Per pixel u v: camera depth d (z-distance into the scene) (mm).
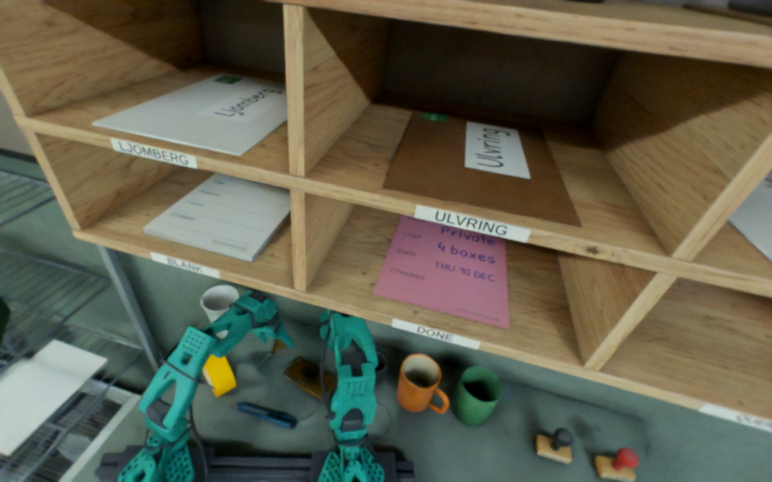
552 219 293
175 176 566
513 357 369
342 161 345
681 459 842
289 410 741
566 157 402
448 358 857
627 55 423
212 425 704
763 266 270
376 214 532
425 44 497
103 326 1237
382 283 419
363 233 493
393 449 699
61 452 1272
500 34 468
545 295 429
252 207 502
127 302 1015
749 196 359
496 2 220
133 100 422
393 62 521
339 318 582
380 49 470
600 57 454
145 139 346
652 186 311
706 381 354
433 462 687
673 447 826
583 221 298
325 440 701
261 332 782
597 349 337
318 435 707
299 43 251
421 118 453
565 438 671
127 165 487
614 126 411
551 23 207
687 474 866
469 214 292
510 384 832
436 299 407
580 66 465
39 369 1069
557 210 305
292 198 330
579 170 378
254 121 398
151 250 430
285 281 410
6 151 852
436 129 428
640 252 271
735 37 191
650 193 312
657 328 403
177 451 615
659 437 820
